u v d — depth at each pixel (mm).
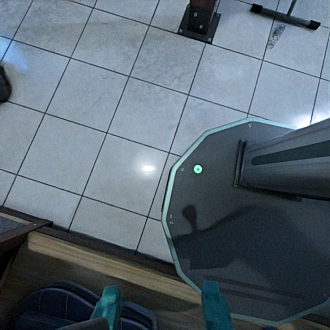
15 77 637
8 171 590
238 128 361
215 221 334
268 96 659
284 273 325
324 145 160
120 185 595
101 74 650
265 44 690
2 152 598
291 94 664
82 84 642
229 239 330
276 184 233
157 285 464
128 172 602
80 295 421
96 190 591
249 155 315
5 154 597
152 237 575
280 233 334
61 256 466
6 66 642
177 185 341
